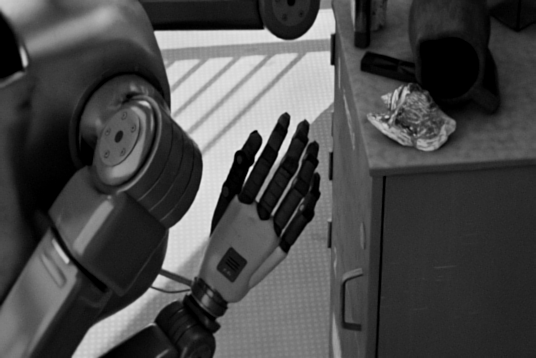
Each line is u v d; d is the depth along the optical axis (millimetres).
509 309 1885
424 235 1805
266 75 3847
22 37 1573
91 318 1610
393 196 1768
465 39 1766
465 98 1816
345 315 2134
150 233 1580
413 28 1839
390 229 1794
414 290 1849
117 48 1622
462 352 1914
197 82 3821
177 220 1591
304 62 3902
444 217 1794
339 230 2170
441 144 1768
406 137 1767
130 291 1786
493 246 1826
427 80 1828
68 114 1617
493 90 1843
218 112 3698
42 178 1633
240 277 1861
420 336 1891
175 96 3764
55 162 1635
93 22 1613
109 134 1571
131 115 1560
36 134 1601
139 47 1642
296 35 2068
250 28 2056
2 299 1616
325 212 3340
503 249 1831
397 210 1780
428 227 1799
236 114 3689
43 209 1653
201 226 3299
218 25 2035
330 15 4120
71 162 1649
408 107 1767
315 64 3893
